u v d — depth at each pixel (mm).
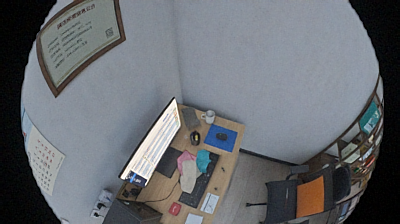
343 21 254
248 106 1118
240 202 1275
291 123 1031
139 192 728
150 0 504
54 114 249
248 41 722
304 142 1116
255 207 1210
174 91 1192
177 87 1223
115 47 466
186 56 994
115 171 670
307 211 628
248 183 1436
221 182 819
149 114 924
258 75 868
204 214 665
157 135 689
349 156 539
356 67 369
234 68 911
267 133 1266
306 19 437
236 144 1018
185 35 855
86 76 374
